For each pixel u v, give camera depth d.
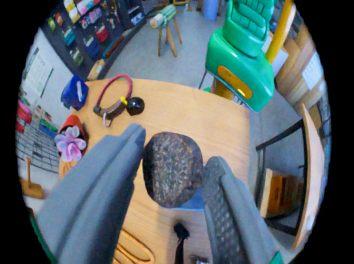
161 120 0.198
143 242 0.134
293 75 0.487
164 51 1.452
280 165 0.729
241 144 0.166
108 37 1.472
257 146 0.845
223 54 0.237
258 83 0.198
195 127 0.186
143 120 0.202
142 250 0.128
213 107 0.194
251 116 0.986
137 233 0.140
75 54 0.740
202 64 1.277
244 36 0.158
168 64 1.335
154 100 0.213
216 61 0.278
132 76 1.360
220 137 0.176
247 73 0.212
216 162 0.061
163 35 1.659
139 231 0.141
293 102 0.802
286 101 0.960
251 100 0.258
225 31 0.206
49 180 0.130
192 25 1.744
